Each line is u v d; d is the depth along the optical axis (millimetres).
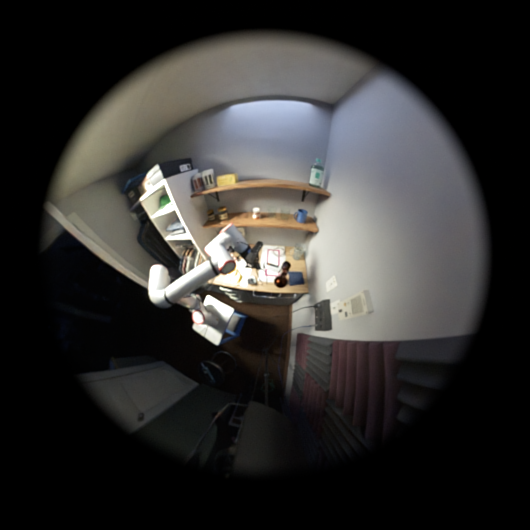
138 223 520
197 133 239
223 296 1576
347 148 178
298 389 248
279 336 1151
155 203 471
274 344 1066
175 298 261
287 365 720
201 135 262
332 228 501
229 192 701
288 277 890
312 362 306
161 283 272
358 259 283
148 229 503
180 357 674
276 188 658
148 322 872
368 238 226
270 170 542
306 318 727
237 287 833
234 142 358
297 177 558
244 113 181
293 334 952
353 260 315
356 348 140
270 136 325
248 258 449
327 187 482
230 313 736
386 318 99
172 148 264
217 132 273
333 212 470
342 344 199
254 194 715
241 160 480
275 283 832
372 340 109
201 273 325
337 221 439
